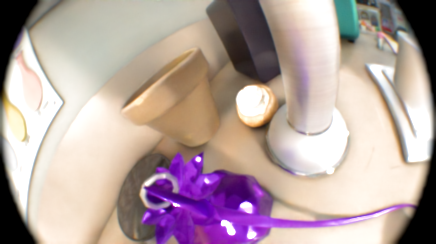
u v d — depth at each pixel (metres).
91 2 0.076
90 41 0.109
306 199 0.071
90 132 0.126
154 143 0.211
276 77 0.190
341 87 0.113
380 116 0.060
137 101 0.085
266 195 0.069
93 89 0.135
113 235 0.109
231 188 0.061
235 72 0.272
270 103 0.120
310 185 0.076
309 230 0.054
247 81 0.222
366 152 0.059
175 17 0.216
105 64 0.142
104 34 0.124
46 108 0.068
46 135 0.072
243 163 0.121
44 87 0.059
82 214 0.097
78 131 0.111
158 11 0.184
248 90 0.130
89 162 0.124
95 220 0.114
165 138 0.220
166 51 0.202
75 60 0.099
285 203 0.078
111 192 0.149
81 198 0.103
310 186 0.076
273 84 0.182
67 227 0.060
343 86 0.111
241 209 0.052
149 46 0.194
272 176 0.098
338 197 0.056
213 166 0.134
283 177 0.093
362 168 0.055
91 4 0.079
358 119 0.079
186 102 0.110
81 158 0.114
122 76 0.154
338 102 0.105
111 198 0.147
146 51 0.174
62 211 0.065
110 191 0.148
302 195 0.075
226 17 0.135
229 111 0.186
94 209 0.118
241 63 0.200
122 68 0.152
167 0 0.188
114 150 0.157
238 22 0.125
